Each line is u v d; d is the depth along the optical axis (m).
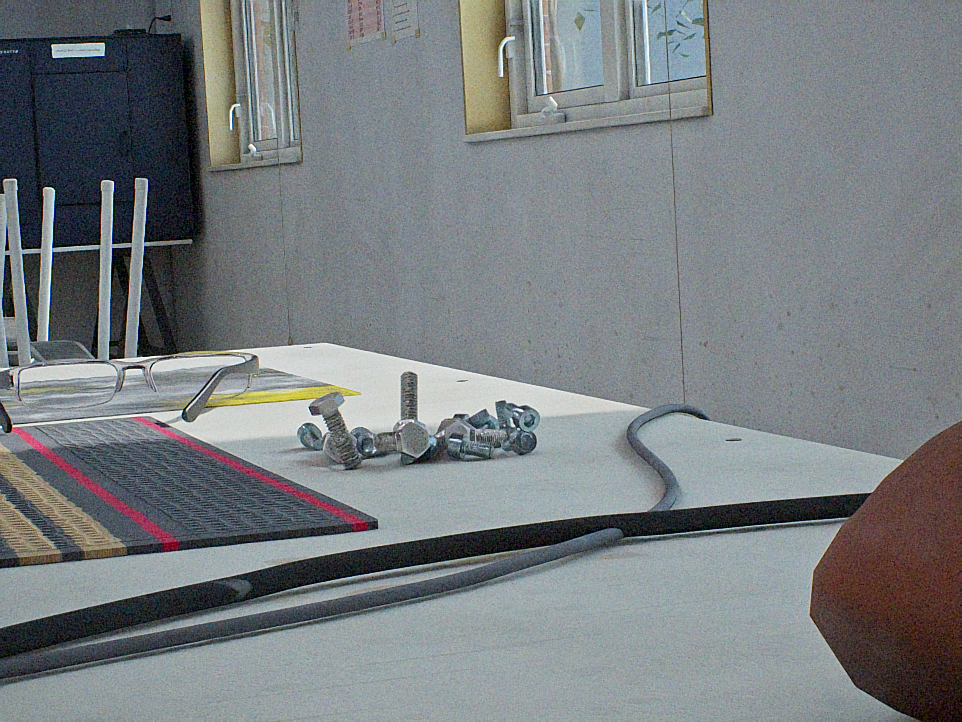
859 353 3.939
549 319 5.456
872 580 0.391
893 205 3.780
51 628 0.555
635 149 4.848
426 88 6.273
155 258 10.227
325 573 0.620
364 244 7.033
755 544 0.655
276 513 0.754
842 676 0.480
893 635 0.390
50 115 9.155
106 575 0.665
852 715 0.446
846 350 3.985
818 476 0.790
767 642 0.519
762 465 0.828
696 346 4.618
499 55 5.874
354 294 7.198
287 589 0.614
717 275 4.490
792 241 4.156
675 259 4.686
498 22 5.951
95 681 0.518
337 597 0.607
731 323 4.444
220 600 0.597
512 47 5.919
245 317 8.815
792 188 4.139
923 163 3.674
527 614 0.569
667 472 0.786
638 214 4.861
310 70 7.513
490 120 5.960
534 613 0.569
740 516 0.680
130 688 0.508
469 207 5.987
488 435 0.920
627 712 0.459
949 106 3.581
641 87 5.172
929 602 0.385
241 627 0.559
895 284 3.796
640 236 4.860
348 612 0.585
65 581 0.658
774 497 0.746
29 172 9.148
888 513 0.399
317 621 0.575
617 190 4.966
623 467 0.844
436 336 6.370
